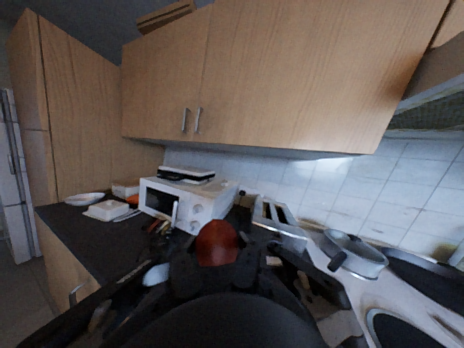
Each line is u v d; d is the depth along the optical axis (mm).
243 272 53
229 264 70
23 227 687
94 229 370
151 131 530
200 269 65
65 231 347
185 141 466
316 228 547
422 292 303
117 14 661
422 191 429
